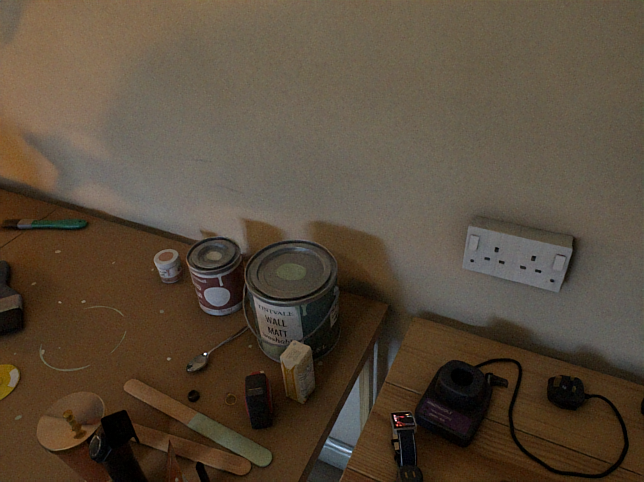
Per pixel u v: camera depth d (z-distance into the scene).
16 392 0.896
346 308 1.001
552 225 0.776
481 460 0.765
